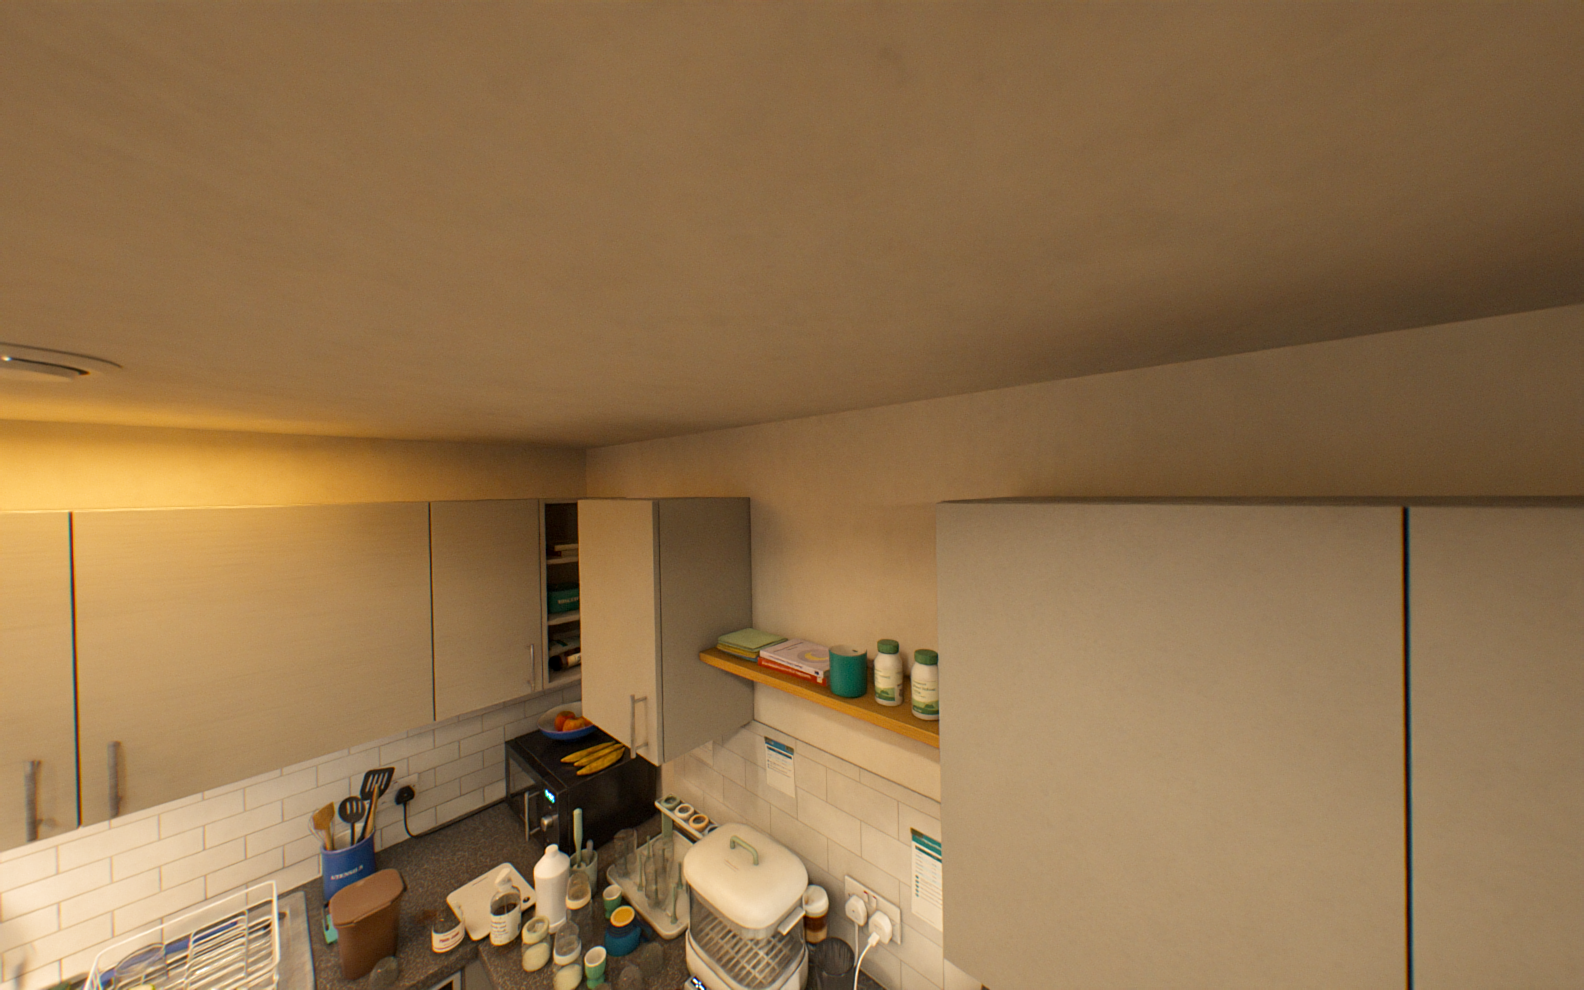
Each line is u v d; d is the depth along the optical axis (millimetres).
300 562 1222
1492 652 377
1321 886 440
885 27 198
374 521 1329
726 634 1300
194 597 1097
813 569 1259
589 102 233
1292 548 448
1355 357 634
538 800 1580
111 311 483
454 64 212
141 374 729
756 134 256
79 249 363
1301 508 444
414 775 1646
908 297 479
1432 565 395
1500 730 375
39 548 954
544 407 1062
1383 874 415
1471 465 575
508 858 1538
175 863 1278
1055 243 376
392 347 615
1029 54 211
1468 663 384
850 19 194
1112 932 549
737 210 325
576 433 1538
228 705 1132
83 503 1185
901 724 870
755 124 249
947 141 263
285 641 1202
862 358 701
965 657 658
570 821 1505
